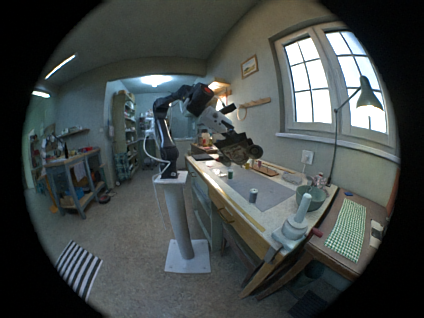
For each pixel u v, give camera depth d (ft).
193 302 1.137
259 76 2.939
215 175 2.331
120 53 3.683
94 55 2.434
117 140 6.972
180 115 13.459
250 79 3.350
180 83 10.057
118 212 4.005
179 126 13.713
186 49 5.220
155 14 1.780
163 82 9.228
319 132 1.822
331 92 1.231
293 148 2.383
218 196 1.657
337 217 0.674
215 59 5.416
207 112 1.253
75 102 3.623
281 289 1.131
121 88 7.251
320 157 1.714
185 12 2.086
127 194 5.702
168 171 1.888
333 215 0.738
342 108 1.100
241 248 1.570
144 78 7.550
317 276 0.764
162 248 2.741
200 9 1.982
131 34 2.537
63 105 2.955
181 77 8.704
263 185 1.798
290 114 2.452
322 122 1.726
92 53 2.151
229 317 0.687
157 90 11.067
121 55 3.922
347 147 1.086
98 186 4.844
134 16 1.393
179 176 2.006
